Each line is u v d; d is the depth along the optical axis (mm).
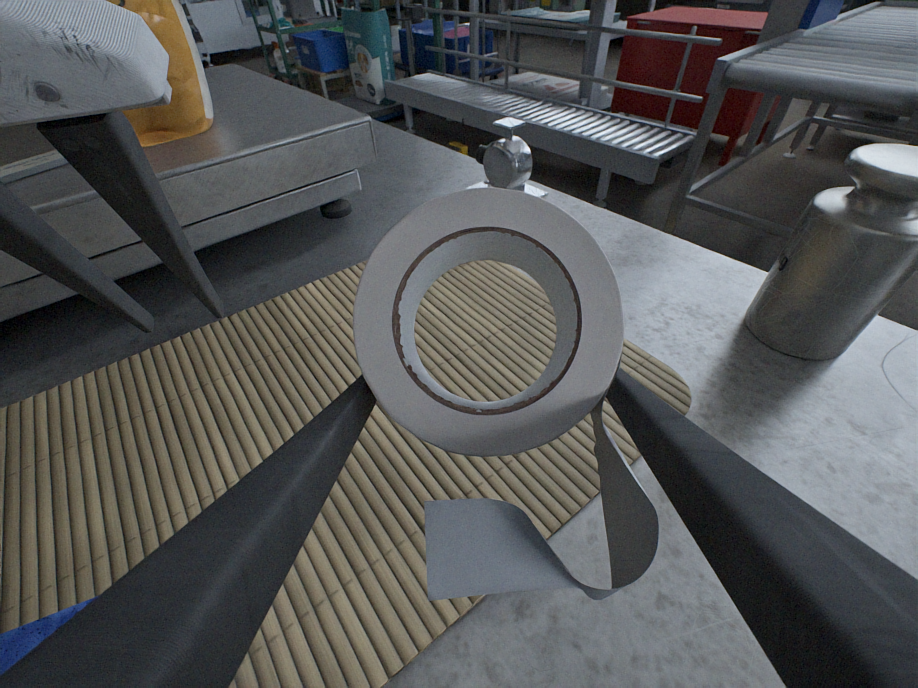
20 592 184
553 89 3180
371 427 240
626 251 365
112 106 136
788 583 58
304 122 364
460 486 212
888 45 1484
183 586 62
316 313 315
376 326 129
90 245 290
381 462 224
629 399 120
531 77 3463
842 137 2783
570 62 4618
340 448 113
